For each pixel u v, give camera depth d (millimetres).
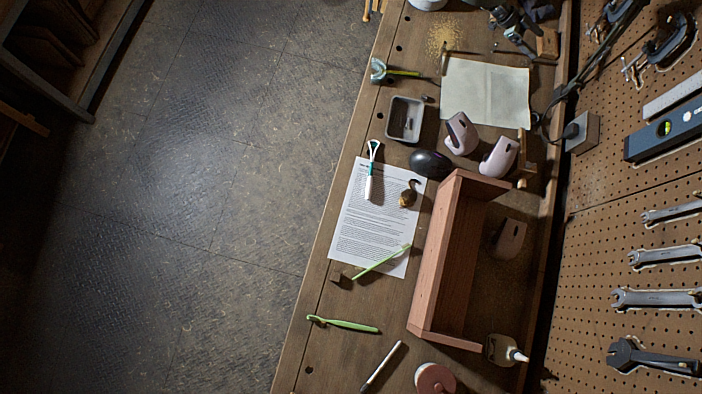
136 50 2005
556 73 1093
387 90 1052
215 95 1965
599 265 730
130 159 1857
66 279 1697
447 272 925
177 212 1809
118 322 1670
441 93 1058
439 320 897
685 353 461
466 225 955
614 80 830
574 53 1118
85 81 1745
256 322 1714
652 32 708
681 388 445
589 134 845
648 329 551
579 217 851
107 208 1791
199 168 1867
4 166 1804
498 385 885
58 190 1795
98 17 1837
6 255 1697
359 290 920
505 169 949
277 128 1941
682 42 607
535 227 984
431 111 1044
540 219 973
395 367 882
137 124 1903
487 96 1066
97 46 1794
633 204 673
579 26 1118
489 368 893
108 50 1825
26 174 1803
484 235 970
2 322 1617
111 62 1980
